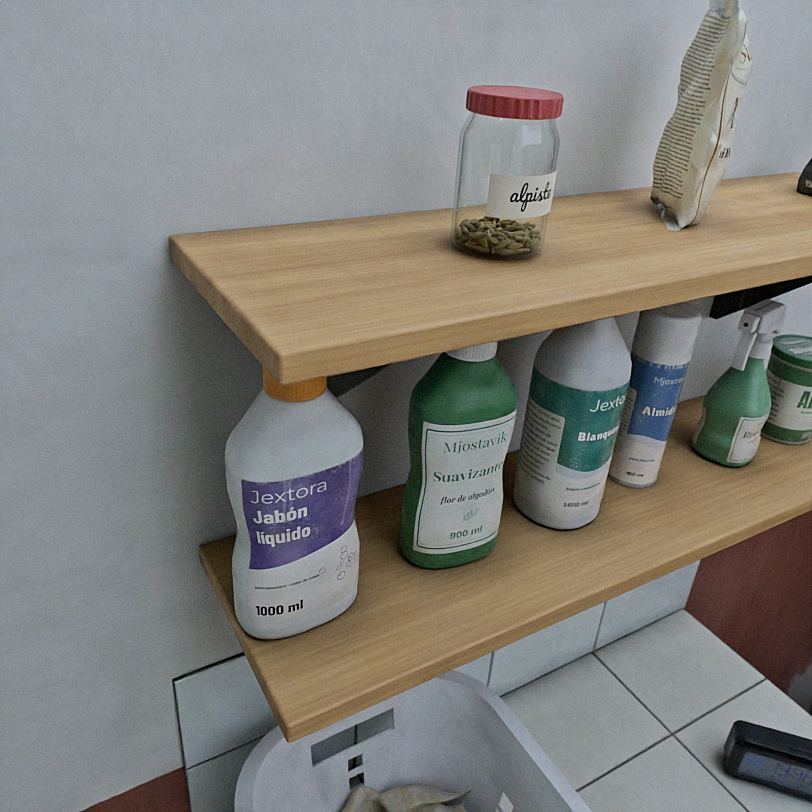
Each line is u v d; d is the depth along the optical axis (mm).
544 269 548
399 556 721
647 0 702
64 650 700
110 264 561
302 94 576
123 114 519
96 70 499
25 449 592
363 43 583
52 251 536
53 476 615
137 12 496
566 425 707
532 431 740
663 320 751
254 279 496
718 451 890
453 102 646
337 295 480
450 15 609
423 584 689
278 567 583
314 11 553
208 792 893
